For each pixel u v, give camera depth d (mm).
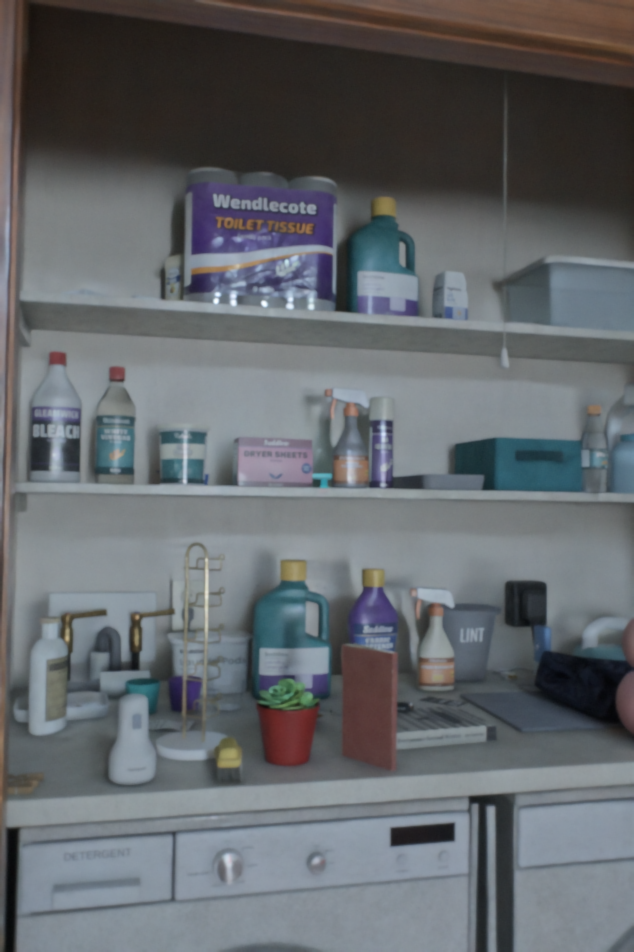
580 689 1658
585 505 2278
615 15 1281
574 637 2259
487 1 1233
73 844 1245
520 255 2256
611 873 1447
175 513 2028
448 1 1219
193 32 2073
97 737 1489
